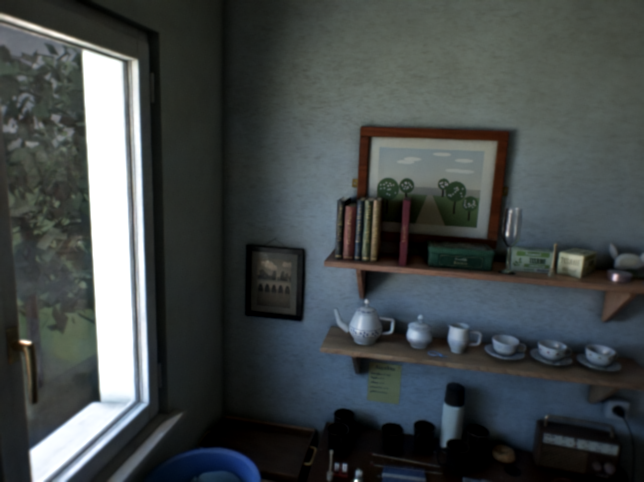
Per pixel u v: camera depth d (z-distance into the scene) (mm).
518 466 1735
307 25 1717
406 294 1824
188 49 1519
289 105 1781
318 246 1857
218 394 1994
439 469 1701
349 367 1923
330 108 1754
